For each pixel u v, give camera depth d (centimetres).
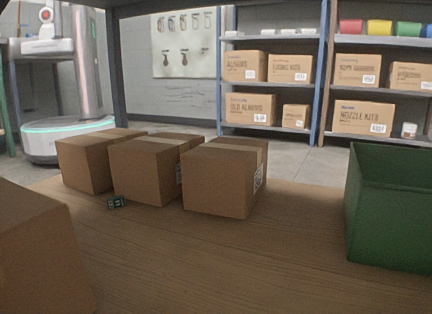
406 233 41.9
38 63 220.0
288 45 235.9
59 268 28.8
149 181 64.7
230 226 58.6
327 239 54.6
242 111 234.9
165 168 65.4
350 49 218.6
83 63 148.9
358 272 44.8
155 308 36.3
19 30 193.2
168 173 66.9
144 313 35.3
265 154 75.4
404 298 38.6
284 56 206.7
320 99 237.7
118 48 98.0
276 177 145.4
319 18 219.1
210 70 268.5
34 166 151.8
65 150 70.9
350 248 46.5
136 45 293.1
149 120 319.9
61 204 28.6
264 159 74.8
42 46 132.9
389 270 45.2
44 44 132.9
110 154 66.8
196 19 255.7
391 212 41.6
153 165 62.5
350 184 58.2
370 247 44.9
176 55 276.6
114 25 93.8
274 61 210.4
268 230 57.4
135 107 321.9
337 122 207.0
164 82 295.4
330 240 54.3
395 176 68.6
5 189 31.6
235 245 51.8
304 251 50.6
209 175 59.9
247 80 223.9
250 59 217.1
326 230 58.0
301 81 209.2
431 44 164.0
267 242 53.1
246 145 70.9
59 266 28.8
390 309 36.7
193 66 273.8
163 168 64.6
